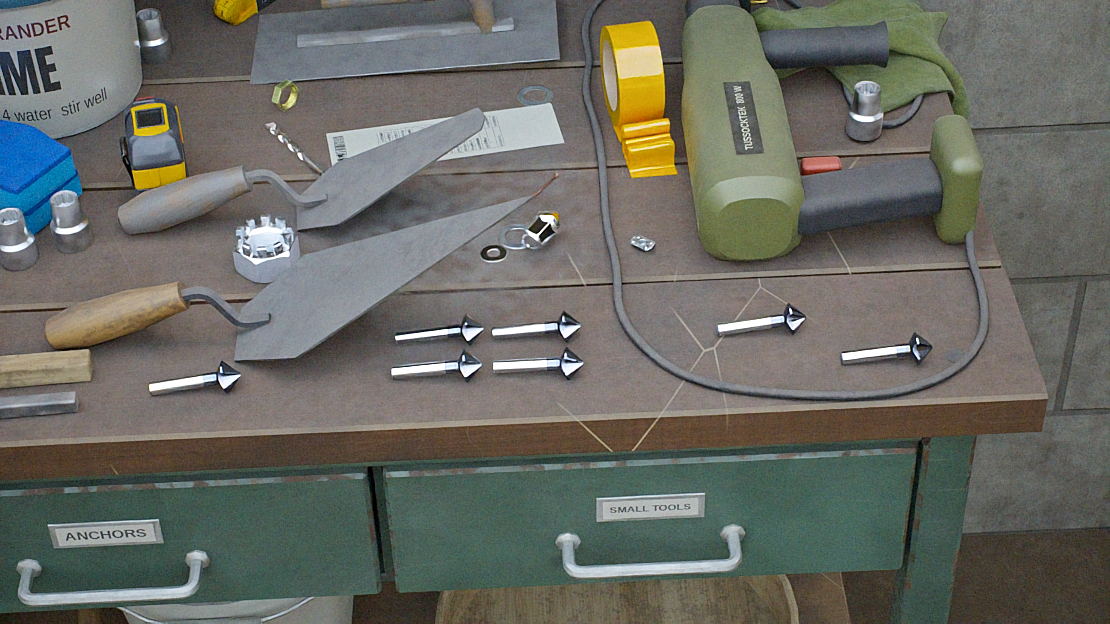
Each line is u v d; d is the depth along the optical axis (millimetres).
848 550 1540
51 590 1525
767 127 1528
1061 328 2240
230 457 1409
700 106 1563
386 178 1554
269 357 1428
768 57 1673
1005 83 2013
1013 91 2020
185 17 1824
